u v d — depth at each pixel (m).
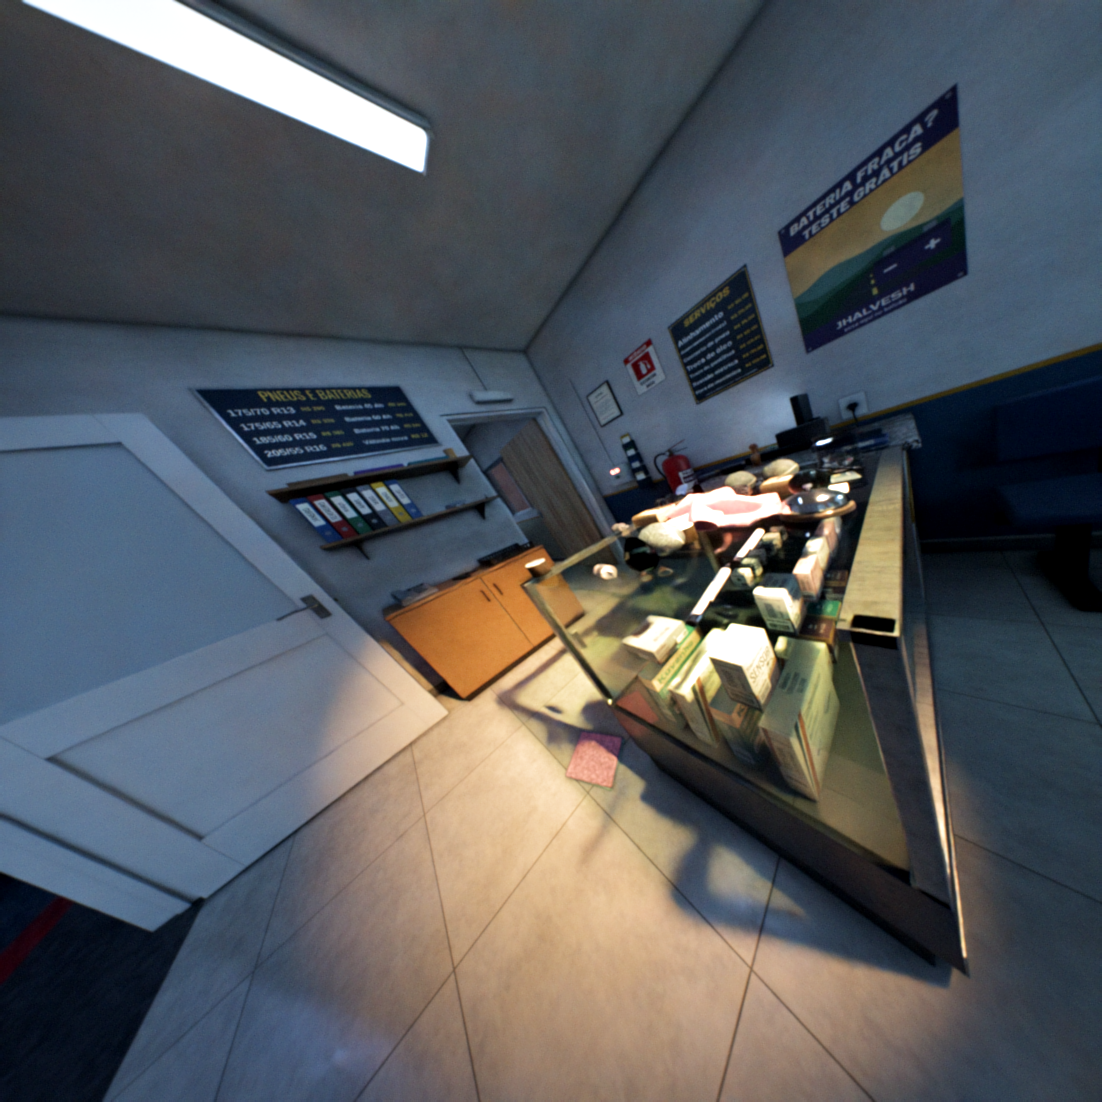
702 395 1.591
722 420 1.602
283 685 1.083
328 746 1.145
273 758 1.047
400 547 1.594
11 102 0.608
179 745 0.920
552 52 0.801
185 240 0.917
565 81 0.866
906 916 0.379
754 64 0.918
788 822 0.447
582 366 1.978
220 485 1.201
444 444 1.793
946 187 0.837
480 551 1.879
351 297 1.302
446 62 0.754
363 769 1.197
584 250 1.497
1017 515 0.821
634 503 2.435
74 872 0.805
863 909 0.458
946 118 0.783
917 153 0.835
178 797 0.908
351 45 0.682
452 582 1.572
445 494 1.771
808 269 1.090
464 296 1.517
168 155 0.745
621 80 0.907
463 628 1.453
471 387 1.939
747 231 1.134
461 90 0.811
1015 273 0.846
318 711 1.138
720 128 1.032
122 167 0.738
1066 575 0.940
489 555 1.869
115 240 0.862
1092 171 0.713
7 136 0.643
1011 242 0.824
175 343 1.159
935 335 0.997
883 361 1.106
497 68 0.795
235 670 1.003
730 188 1.098
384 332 1.566
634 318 1.586
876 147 0.870
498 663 1.552
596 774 0.865
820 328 1.159
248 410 1.263
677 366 1.588
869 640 0.187
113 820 0.826
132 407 1.081
